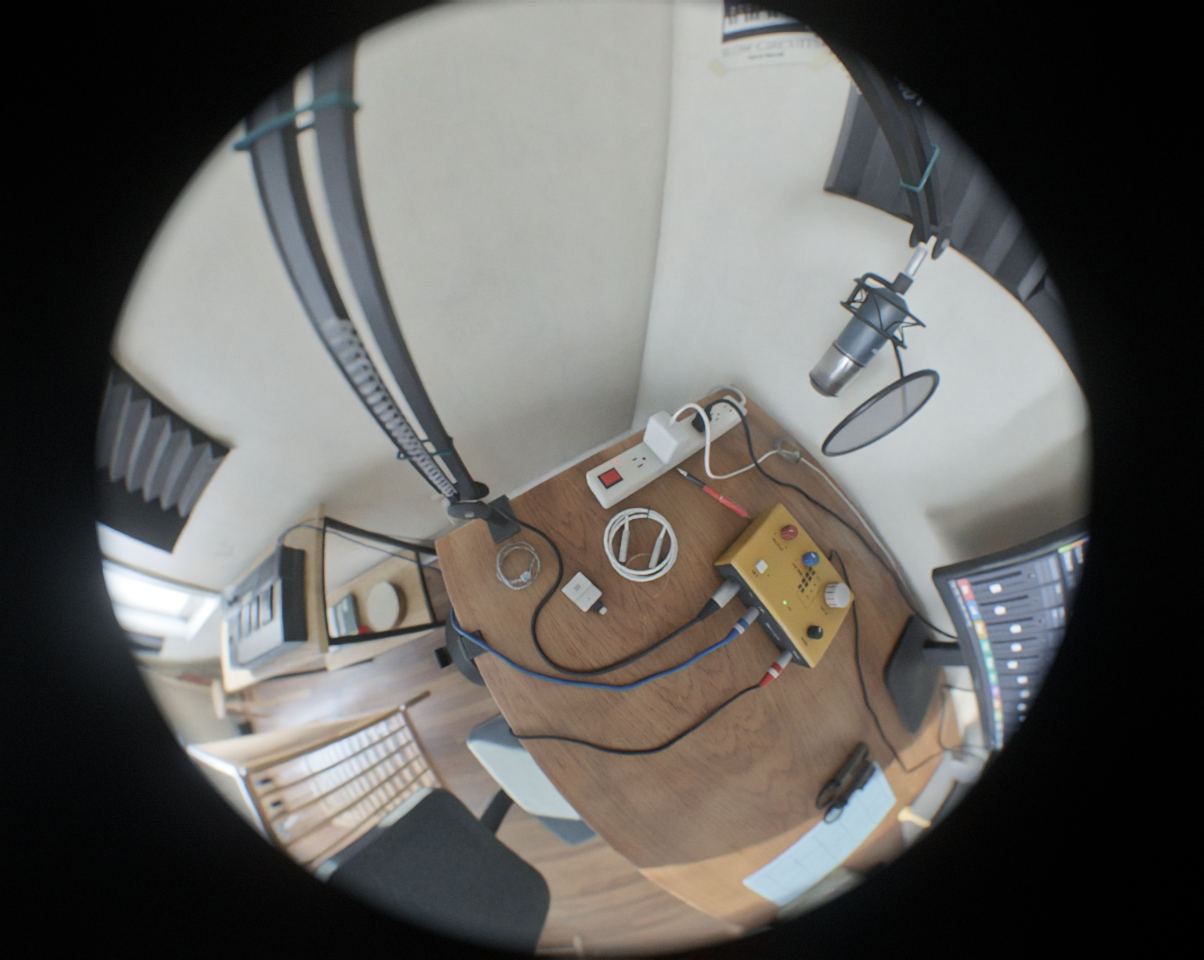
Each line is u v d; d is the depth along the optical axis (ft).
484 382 1.531
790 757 0.303
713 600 0.660
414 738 1.178
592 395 2.365
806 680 0.489
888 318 0.279
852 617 0.576
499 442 2.138
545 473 3.124
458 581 0.814
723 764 0.364
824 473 1.001
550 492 1.027
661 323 1.758
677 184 0.752
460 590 0.793
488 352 1.359
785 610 0.552
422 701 1.842
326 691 1.460
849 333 0.424
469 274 0.886
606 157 0.584
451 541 0.908
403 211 0.448
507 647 0.680
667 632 0.697
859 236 0.301
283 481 0.841
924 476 0.469
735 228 0.741
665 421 0.836
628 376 2.420
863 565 0.691
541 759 0.432
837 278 0.507
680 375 1.946
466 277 0.891
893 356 0.460
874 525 0.804
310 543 0.928
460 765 1.338
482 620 0.733
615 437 3.414
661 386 2.292
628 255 1.225
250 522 0.693
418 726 1.593
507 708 0.546
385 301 0.168
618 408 2.839
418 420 0.334
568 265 1.126
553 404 2.155
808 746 0.306
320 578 0.857
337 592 1.883
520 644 0.689
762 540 0.696
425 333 1.001
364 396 0.247
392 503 1.802
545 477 3.154
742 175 0.474
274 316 0.348
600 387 2.328
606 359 2.036
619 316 1.680
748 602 0.663
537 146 0.445
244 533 0.660
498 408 1.808
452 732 1.641
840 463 0.946
